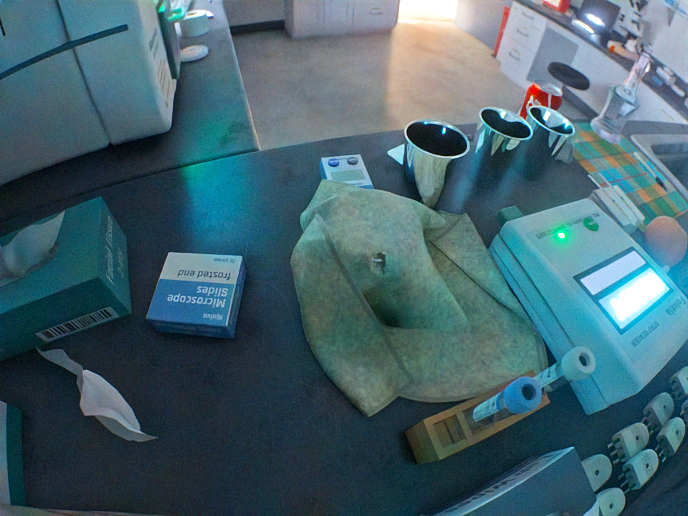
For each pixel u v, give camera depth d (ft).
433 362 1.002
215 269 1.103
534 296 1.090
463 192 1.530
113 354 0.999
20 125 1.228
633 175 1.786
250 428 0.912
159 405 0.923
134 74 1.333
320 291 0.918
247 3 9.585
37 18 0.910
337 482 0.839
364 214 0.946
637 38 5.532
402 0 14.342
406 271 0.897
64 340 1.004
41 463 0.750
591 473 0.782
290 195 1.454
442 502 0.810
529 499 0.623
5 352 0.900
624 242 1.091
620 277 0.969
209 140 1.673
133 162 1.563
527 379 0.584
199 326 0.998
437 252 1.279
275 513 0.780
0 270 0.870
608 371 0.821
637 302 0.895
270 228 1.343
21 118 1.206
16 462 0.701
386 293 0.990
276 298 1.165
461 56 10.075
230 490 0.805
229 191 1.455
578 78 6.299
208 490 0.799
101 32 1.112
